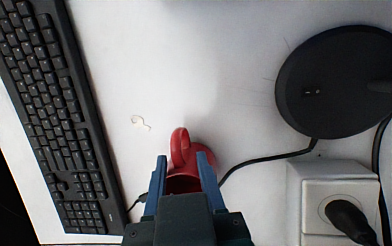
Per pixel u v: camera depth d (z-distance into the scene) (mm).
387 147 270
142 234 117
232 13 247
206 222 98
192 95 285
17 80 297
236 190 321
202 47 264
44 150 324
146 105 299
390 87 202
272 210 322
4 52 284
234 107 282
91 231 358
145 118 305
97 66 292
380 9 228
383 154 273
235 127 290
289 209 296
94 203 336
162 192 167
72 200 355
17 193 543
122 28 271
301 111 249
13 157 363
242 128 289
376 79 223
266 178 307
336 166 263
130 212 365
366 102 236
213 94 280
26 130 320
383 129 257
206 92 281
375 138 264
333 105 241
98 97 306
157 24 263
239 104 279
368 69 226
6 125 345
